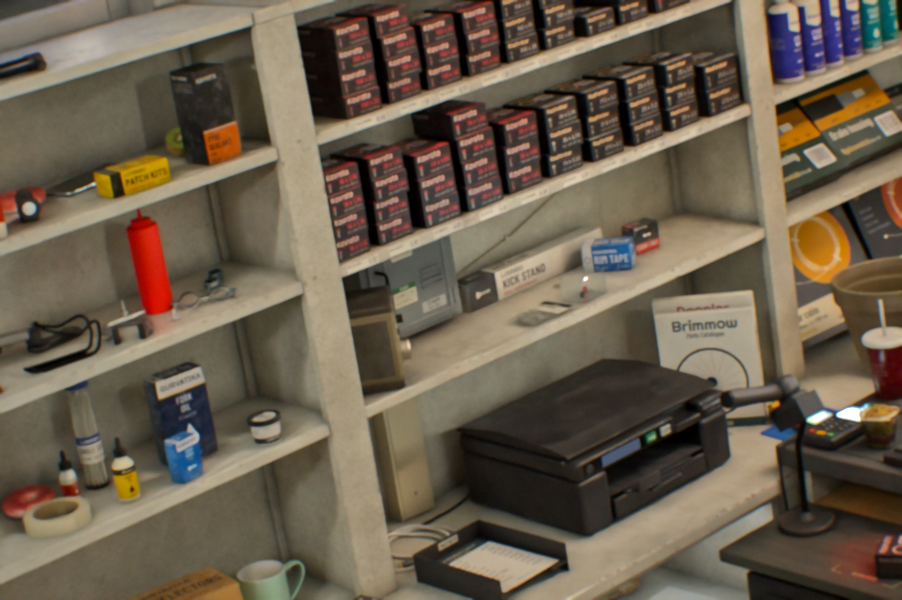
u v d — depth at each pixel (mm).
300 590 4149
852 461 4155
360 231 3932
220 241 4031
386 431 4319
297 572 4231
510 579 3987
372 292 4075
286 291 3820
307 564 4196
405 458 4359
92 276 3870
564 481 4155
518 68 4116
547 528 4241
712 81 4498
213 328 3728
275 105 3747
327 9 4138
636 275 4470
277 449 3853
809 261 4973
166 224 3959
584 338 4713
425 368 4127
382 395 4022
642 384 4401
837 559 4034
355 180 3911
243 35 3791
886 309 4610
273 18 3721
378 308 3983
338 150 4199
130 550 4000
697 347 4545
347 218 3907
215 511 4117
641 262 4550
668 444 4389
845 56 4796
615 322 4770
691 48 4675
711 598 4431
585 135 4302
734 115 4535
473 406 4522
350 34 3861
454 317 4397
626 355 4807
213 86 3686
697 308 4538
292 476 4135
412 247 3999
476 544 4160
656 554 4072
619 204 4730
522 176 4188
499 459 4286
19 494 3761
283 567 4037
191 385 3823
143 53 3562
